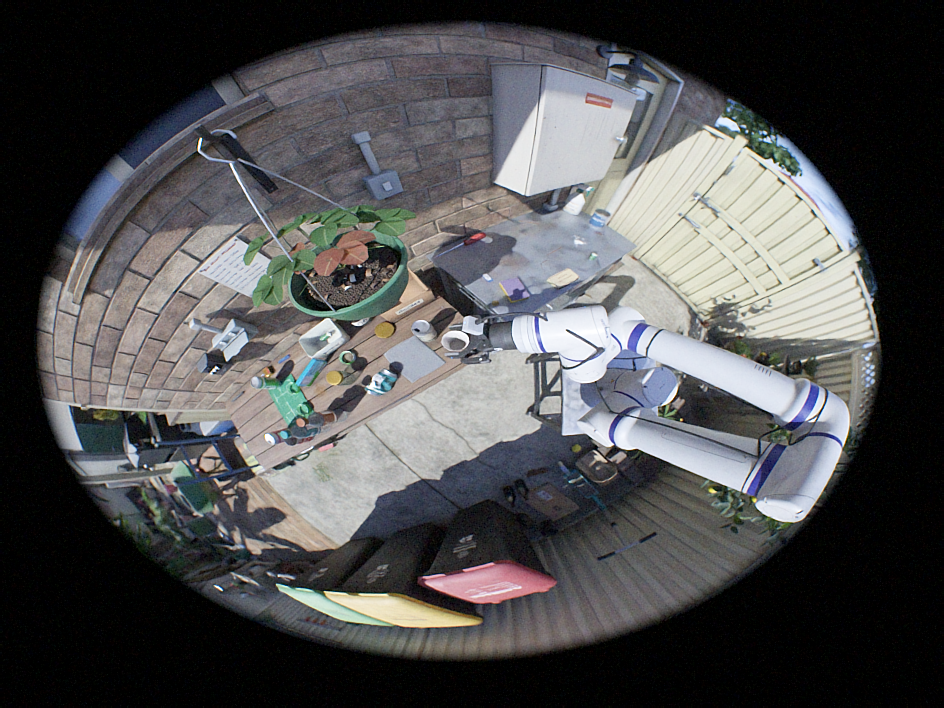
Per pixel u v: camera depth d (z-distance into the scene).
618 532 0.624
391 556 0.731
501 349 0.470
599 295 1.653
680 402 1.206
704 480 0.681
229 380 0.727
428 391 1.537
